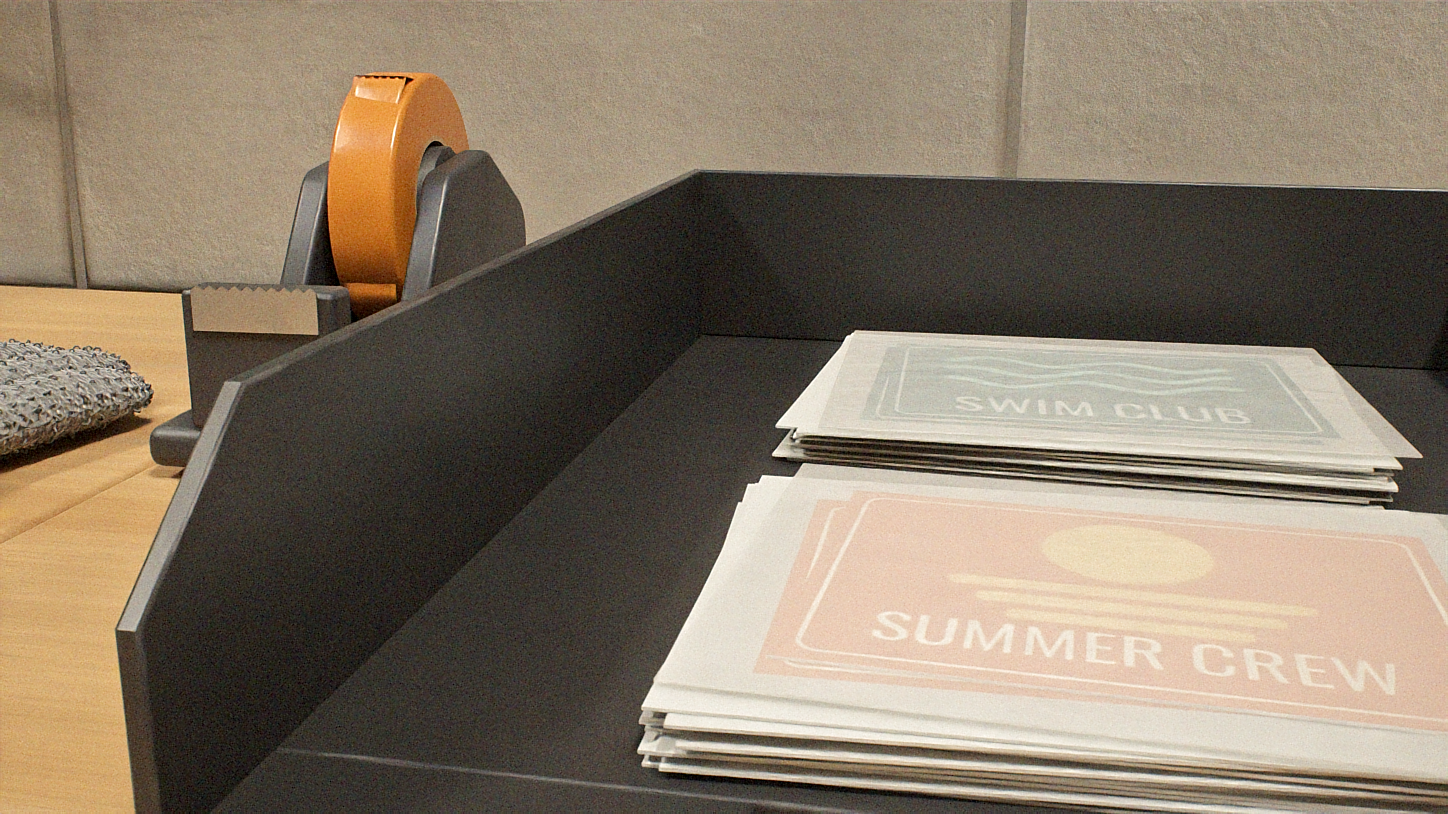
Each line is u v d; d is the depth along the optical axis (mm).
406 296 414
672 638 260
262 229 629
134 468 383
